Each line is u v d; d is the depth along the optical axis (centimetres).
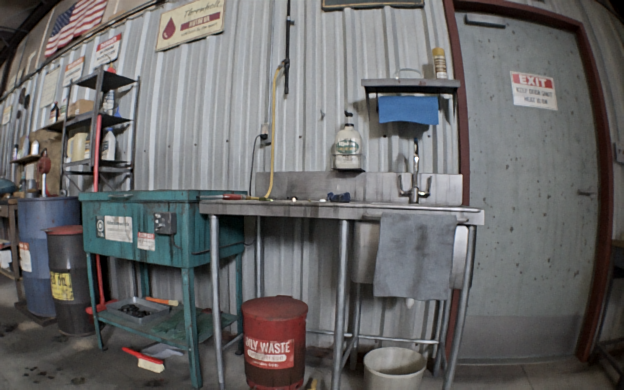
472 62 152.1
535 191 146.6
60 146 249.9
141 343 184.1
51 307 193.3
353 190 164.9
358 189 164.0
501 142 151.5
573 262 139.5
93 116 177.3
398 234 103.1
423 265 99.7
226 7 189.3
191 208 134.7
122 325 155.1
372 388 120.5
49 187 259.8
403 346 168.5
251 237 193.7
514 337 154.2
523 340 152.1
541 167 144.1
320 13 169.4
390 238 104.0
